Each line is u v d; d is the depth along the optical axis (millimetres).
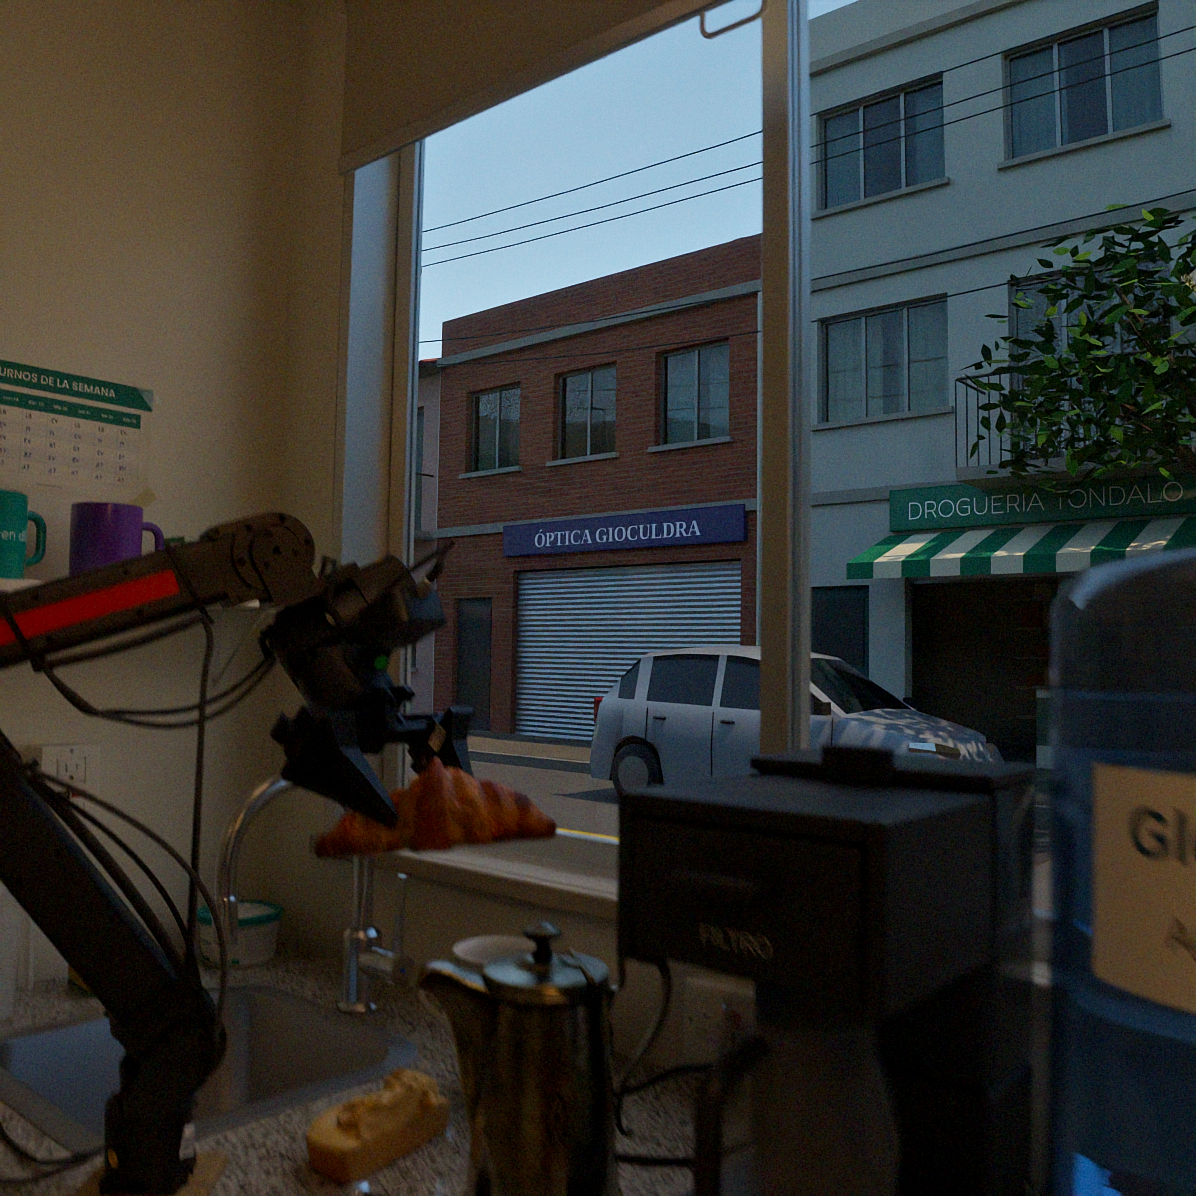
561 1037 713
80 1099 1078
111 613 740
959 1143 673
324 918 1405
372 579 825
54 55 1285
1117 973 436
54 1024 1086
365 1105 802
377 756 1455
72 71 1302
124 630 746
